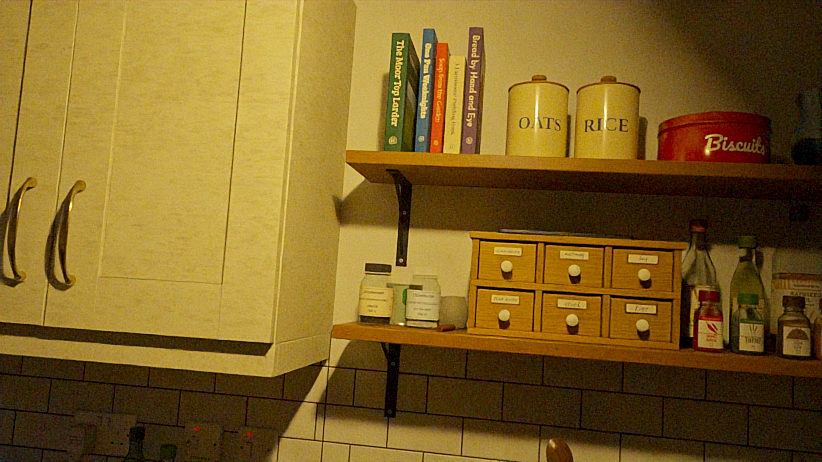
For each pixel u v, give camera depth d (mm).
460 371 1343
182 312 1070
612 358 1100
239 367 1070
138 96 1127
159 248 1095
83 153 1124
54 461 1457
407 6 1445
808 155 1160
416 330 1169
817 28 1312
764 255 1286
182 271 1085
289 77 1081
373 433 1357
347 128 1436
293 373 1395
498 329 1166
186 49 1122
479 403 1331
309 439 1378
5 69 1171
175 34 1128
